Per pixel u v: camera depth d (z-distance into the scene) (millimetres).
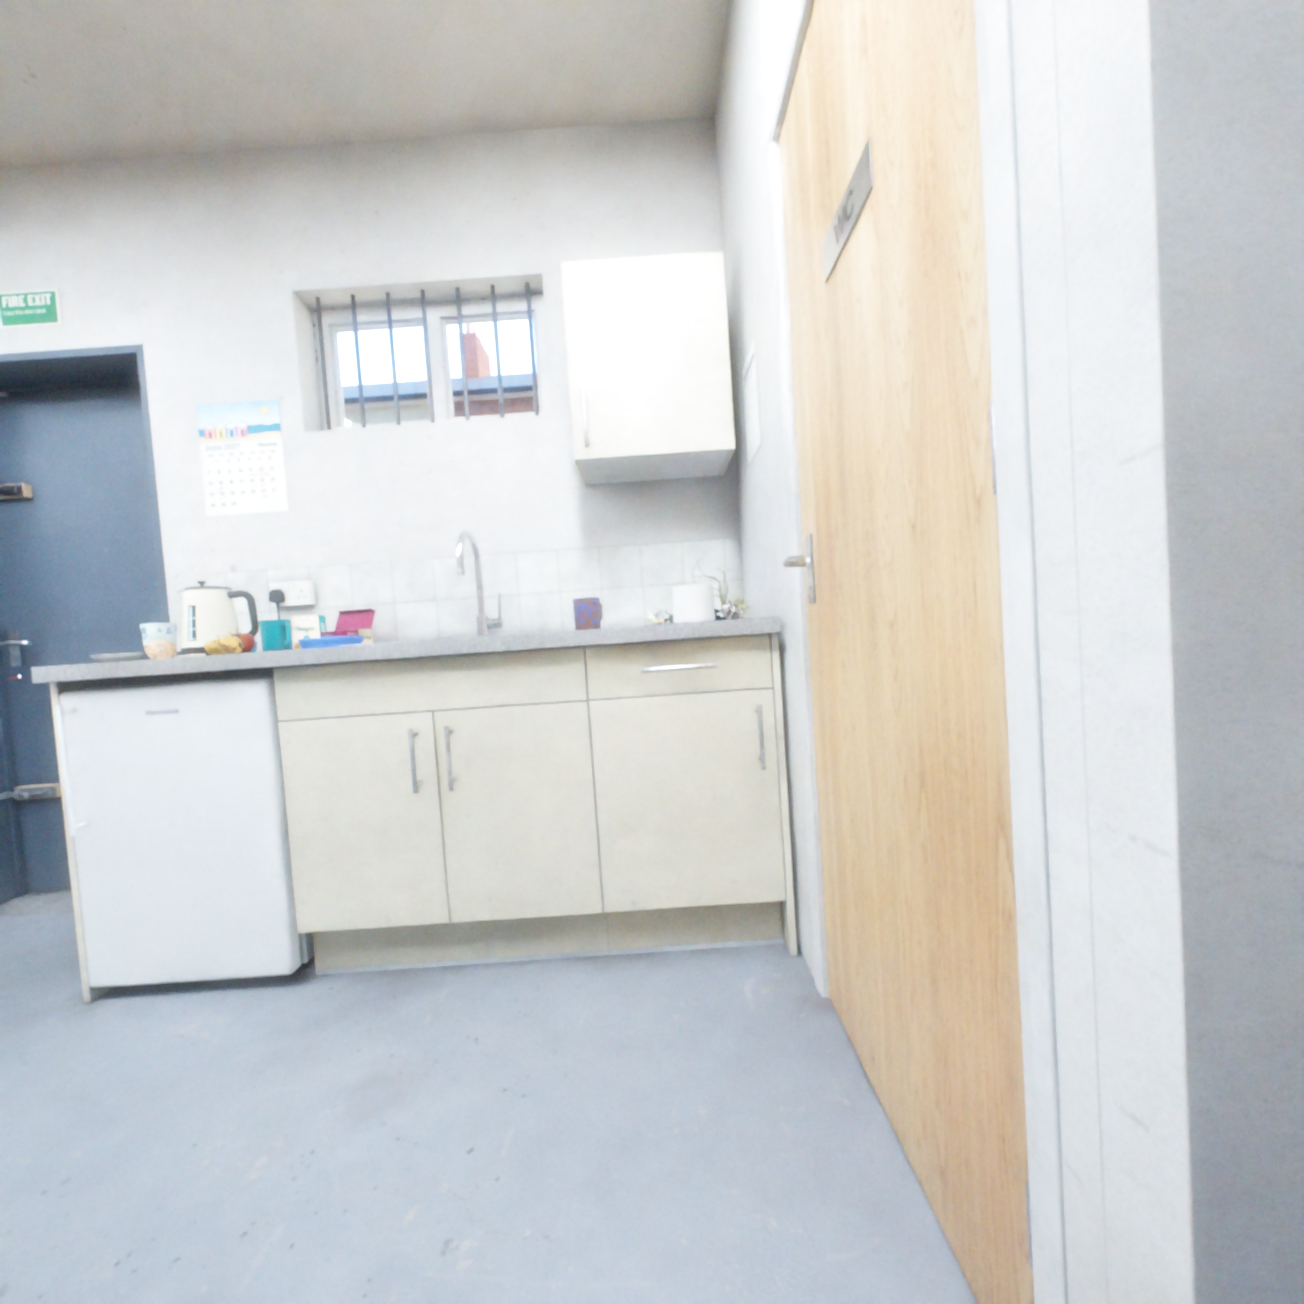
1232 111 367
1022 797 539
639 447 1754
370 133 1988
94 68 1711
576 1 1619
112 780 1502
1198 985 387
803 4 1008
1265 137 367
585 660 1517
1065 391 456
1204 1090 390
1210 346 372
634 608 2067
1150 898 408
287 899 1524
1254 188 368
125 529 2271
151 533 2271
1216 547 377
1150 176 370
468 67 1784
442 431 2052
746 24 1445
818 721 1267
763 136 1352
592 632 1454
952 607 672
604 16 1664
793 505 1309
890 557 833
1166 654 382
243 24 1620
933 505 699
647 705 1501
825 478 1104
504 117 1962
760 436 1604
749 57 1437
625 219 2026
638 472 1941
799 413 1251
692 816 1511
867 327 859
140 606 2282
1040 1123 546
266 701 1499
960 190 599
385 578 2063
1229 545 377
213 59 1708
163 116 1875
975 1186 711
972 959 681
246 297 2035
